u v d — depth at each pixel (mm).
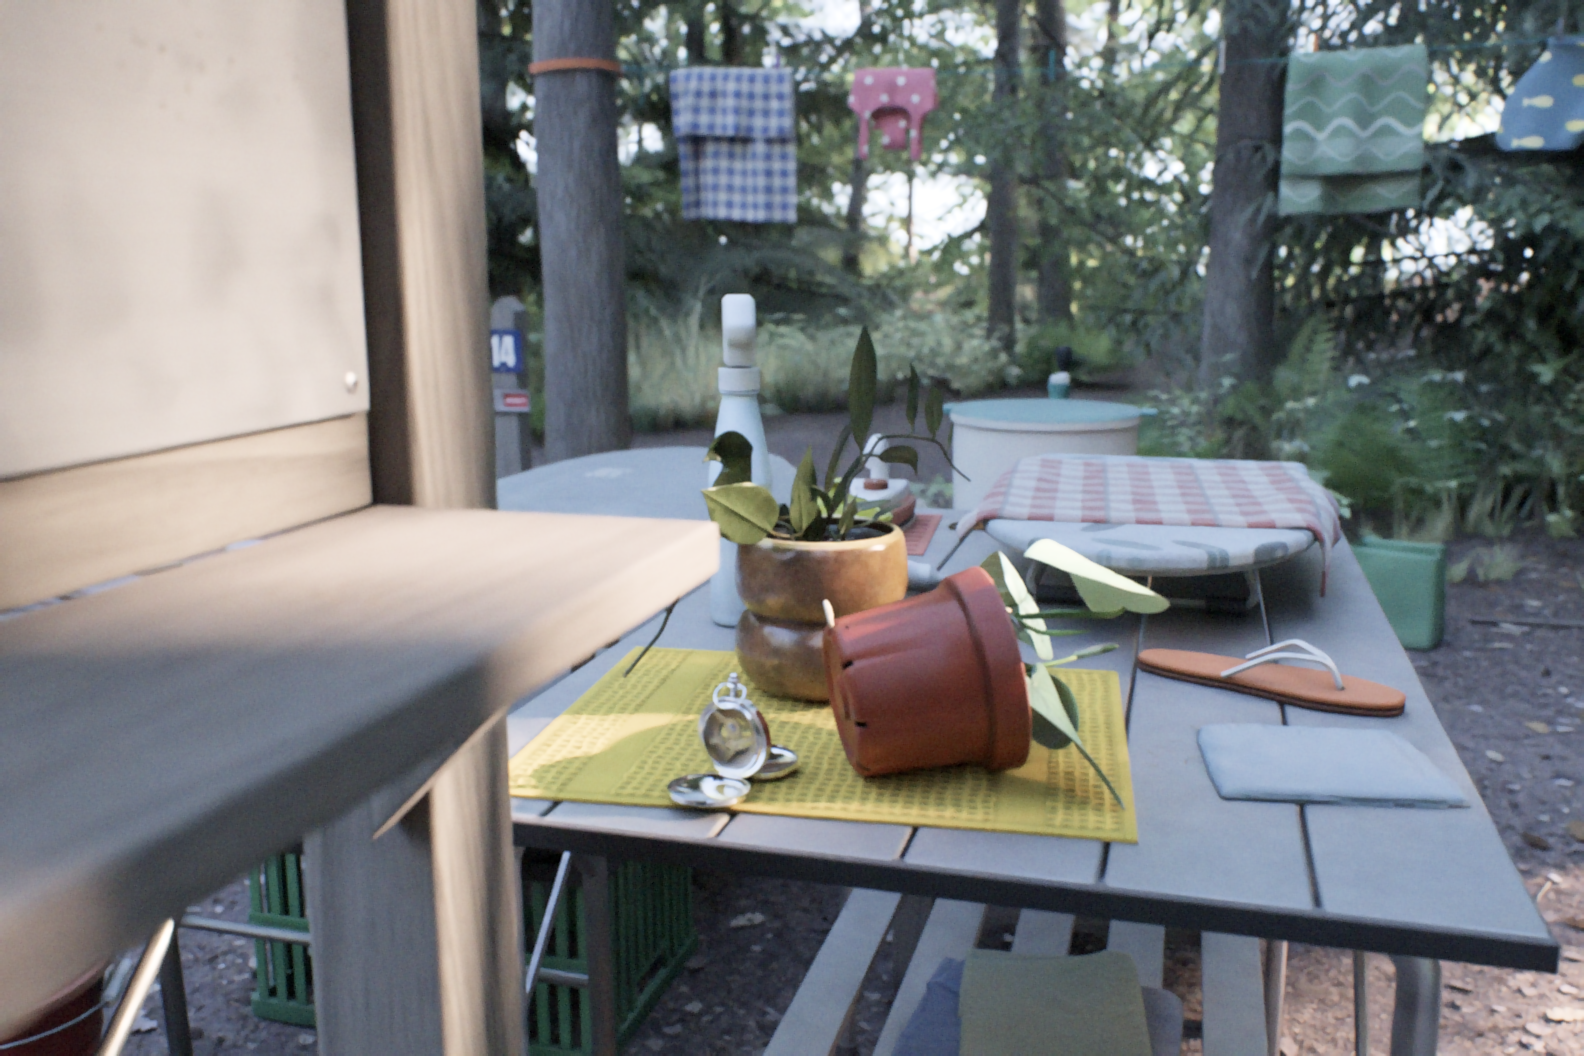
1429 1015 689
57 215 399
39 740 292
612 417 4035
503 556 471
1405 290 7192
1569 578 4451
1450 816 753
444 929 606
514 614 394
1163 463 1497
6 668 344
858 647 770
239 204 474
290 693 323
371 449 570
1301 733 865
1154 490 1324
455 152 582
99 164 413
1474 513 5168
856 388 957
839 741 867
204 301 460
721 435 932
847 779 803
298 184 505
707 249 12090
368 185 549
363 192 550
